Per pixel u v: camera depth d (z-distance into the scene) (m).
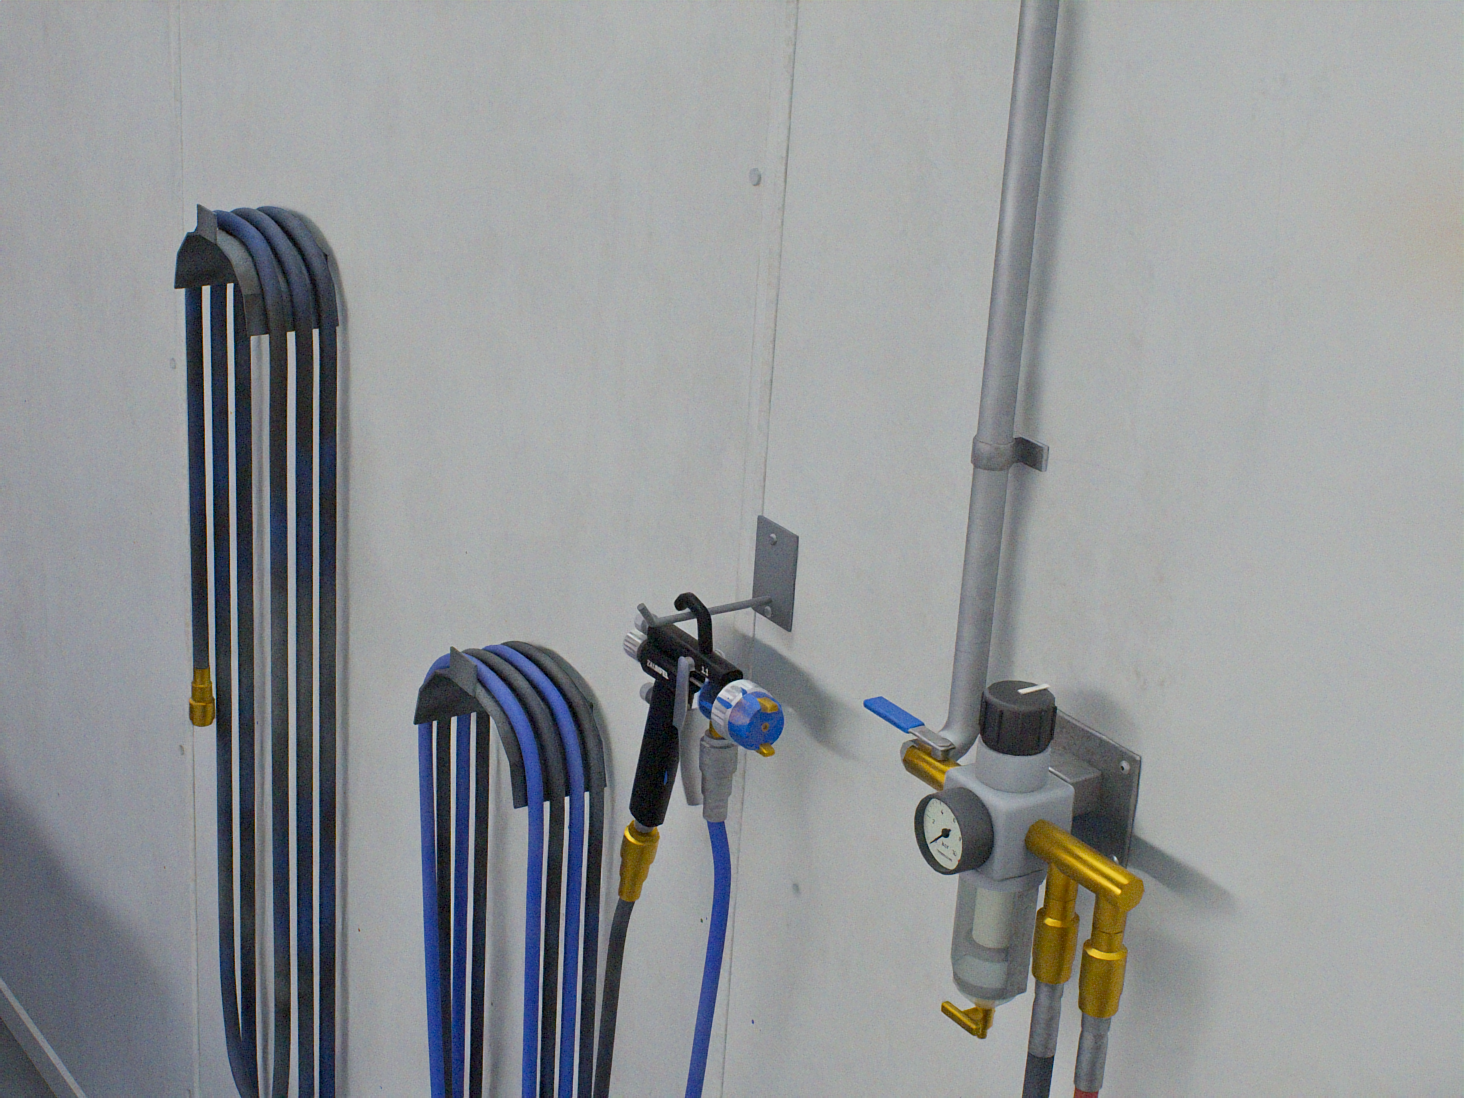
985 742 1.403
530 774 1.880
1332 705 1.281
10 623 3.187
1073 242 1.391
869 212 1.543
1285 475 1.284
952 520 1.522
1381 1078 1.293
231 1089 2.765
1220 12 1.271
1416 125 1.178
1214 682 1.352
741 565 1.719
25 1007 3.406
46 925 3.262
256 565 2.466
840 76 1.547
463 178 1.980
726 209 1.675
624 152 1.772
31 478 3.022
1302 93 1.234
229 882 2.553
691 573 1.785
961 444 1.503
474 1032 2.161
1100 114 1.357
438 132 2.003
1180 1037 1.420
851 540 1.614
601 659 1.914
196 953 2.786
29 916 3.321
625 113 1.763
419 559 2.155
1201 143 1.297
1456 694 1.211
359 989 2.415
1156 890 1.418
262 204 2.317
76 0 2.640
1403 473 1.218
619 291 1.807
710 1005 1.731
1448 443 1.192
